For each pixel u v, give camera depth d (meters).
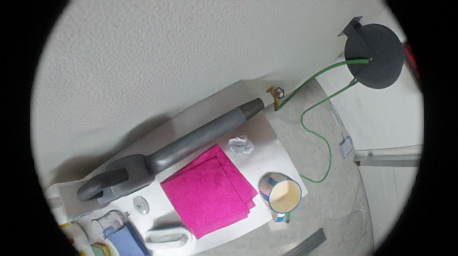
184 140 0.291
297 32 0.277
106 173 0.178
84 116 0.145
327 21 0.274
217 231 0.295
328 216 1.040
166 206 0.309
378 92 0.688
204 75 0.270
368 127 0.917
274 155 0.339
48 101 0.074
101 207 0.255
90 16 0.058
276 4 0.164
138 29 0.106
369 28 0.269
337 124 1.255
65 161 0.175
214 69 0.269
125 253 0.241
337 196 1.087
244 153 0.341
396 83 0.488
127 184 0.215
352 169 1.145
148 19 0.103
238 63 0.296
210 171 0.325
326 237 0.974
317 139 1.233
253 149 0.341
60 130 0.118
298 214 1.071
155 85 0.209
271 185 0.262
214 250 0.996
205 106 0.368
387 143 0.716
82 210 0.181
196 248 0.281
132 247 0.252
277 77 0.571
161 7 0.099
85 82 0.107
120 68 0.133
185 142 0.288
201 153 0.342
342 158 1.180
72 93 0.101
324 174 1.152
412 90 0.362
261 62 0.350
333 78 1.133
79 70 0.090
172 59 0.180
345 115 1.185
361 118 0.976
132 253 0.245
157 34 0.127
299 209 1.083
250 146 0.320
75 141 0.165
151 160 0.277
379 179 0.814
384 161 0.718
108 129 0.219
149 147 0.344
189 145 0.288
